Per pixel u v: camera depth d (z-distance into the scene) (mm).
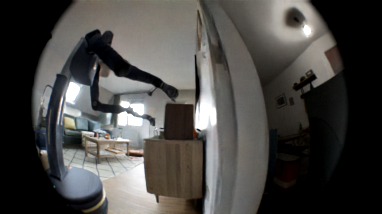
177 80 3337
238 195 202
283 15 624
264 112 278
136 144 3360
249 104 281
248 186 209
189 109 793
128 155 1878
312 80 1055
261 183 206
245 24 1161
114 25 1031
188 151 655
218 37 385
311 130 319
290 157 583
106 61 328
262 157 233
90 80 418
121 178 838
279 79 2437
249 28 1221
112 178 751
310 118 340
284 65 1912
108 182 627
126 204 411
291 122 1944
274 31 1066
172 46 1877
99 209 155
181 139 725
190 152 652
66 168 193
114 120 3495
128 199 489
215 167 271
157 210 450
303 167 537
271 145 551
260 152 238
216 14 453
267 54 1743
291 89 1928
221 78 320
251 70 316
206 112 651
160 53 2059
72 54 252
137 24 1193
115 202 373
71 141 926
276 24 893
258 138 251
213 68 346
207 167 533
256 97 286
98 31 266
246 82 302
